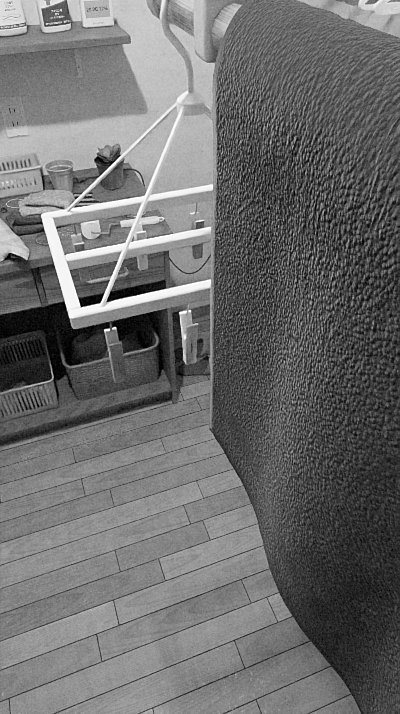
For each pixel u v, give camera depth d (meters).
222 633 1.431
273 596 1.503
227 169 0.330
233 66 0.286
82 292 1.518
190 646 1.407
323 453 0.282
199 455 1.867
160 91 1.705
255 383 0.398
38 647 1.408
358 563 0.289
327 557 0.318
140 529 1.659
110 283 0.447
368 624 0.310
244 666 1.371
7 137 1.637
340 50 0.219
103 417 2.000
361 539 0.277
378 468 0.240
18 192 1.629
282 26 0.255
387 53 0.200
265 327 0.348
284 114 0.245
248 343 0.386
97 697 1.322
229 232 0.355
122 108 1.699
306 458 0.304
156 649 1.403
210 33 0.338
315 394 0.276
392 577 0.266
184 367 2.175
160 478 1.797
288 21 0.253
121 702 1.314
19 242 1.430
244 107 0.282
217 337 0.445
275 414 0.365
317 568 0.337
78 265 0.514
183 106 0.442
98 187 1.682
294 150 0.243
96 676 1.356
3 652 1.400
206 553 1.599
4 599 1.502
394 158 0.184
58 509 1.713
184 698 1.319
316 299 0.259
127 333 2.206
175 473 1.812
